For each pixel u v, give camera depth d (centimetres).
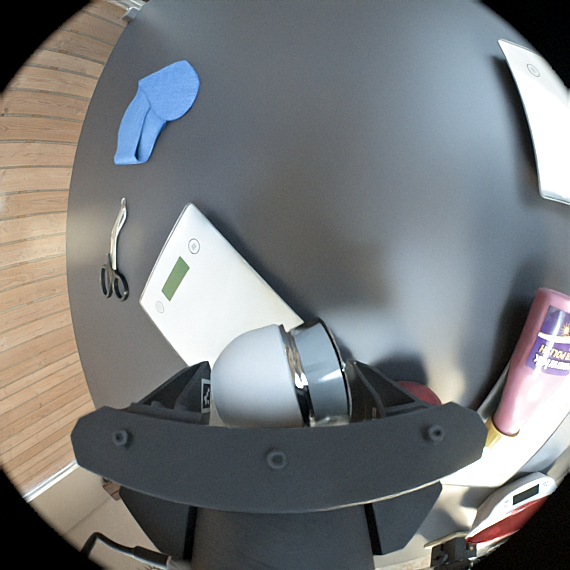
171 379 9.5
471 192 14.1
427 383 18.7
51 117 23.0
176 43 19.6
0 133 13.2
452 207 15.1
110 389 47.4
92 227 33.6
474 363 16.5
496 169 12.6
